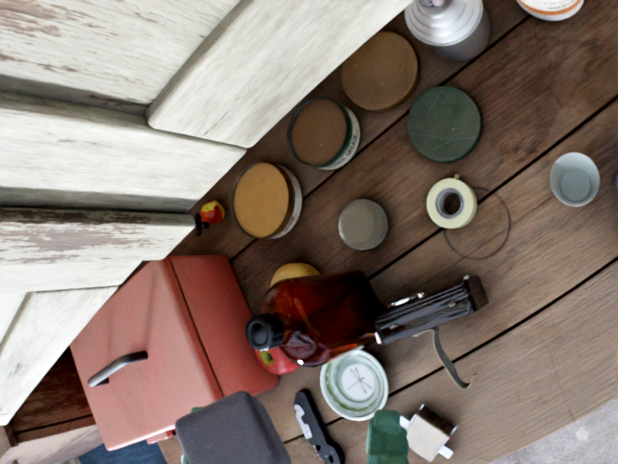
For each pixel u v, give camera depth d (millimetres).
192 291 610
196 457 111
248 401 118
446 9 415
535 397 461
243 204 656
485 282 499
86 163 158
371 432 245
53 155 144
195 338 569
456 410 513
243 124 189
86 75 130
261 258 673
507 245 485
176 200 216
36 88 122
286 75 173
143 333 612
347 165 596
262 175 637
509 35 475
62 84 127
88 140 148
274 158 660
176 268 608
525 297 473
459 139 503
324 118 577
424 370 537
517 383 474
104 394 682
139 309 616
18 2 92
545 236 461
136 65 139
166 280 584
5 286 195
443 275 527
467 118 497
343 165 594
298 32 154
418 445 508
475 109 491
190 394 561
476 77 500
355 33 169
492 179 494
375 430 247
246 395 119
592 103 426
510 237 483
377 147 572
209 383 548
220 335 608
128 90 147
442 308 460
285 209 615
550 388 452
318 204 620
